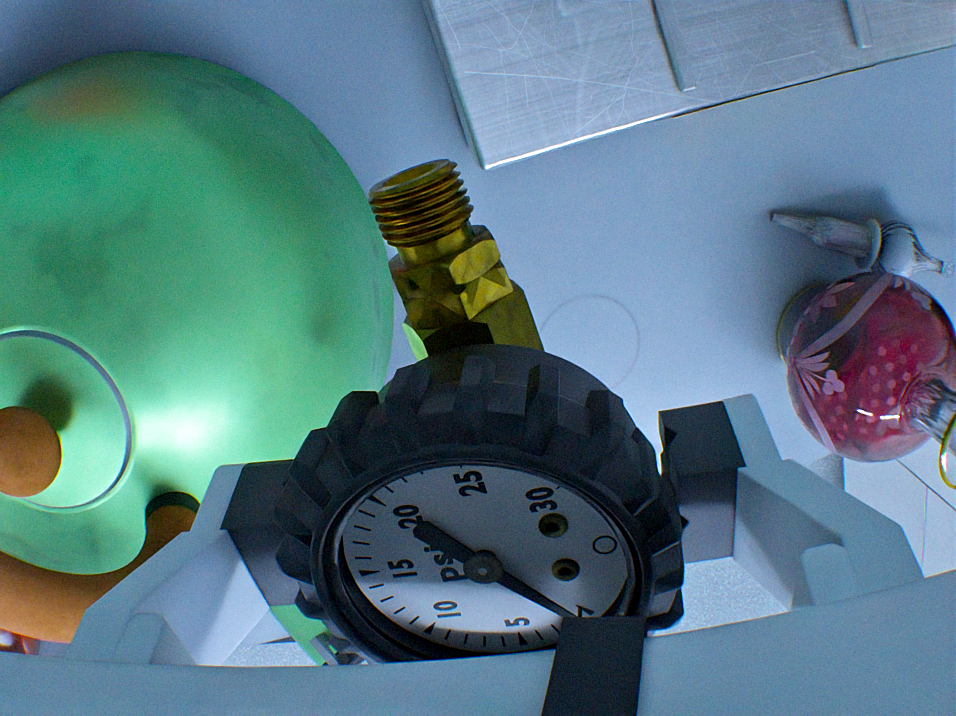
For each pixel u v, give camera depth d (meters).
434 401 0.090
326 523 0.094
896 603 0.062
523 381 0.097
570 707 0.061
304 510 0.096
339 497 0.091
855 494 1.349
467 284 0.113
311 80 0.345
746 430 0.101
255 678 0.074
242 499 0.113
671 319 0.394
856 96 0.363
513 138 0.327
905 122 0.369
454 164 0.113
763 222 0.382
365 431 0.090
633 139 0.364
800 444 0.426
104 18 0.327
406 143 0.358
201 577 0.105
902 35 0.320
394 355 0.389
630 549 0.089
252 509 0.111
